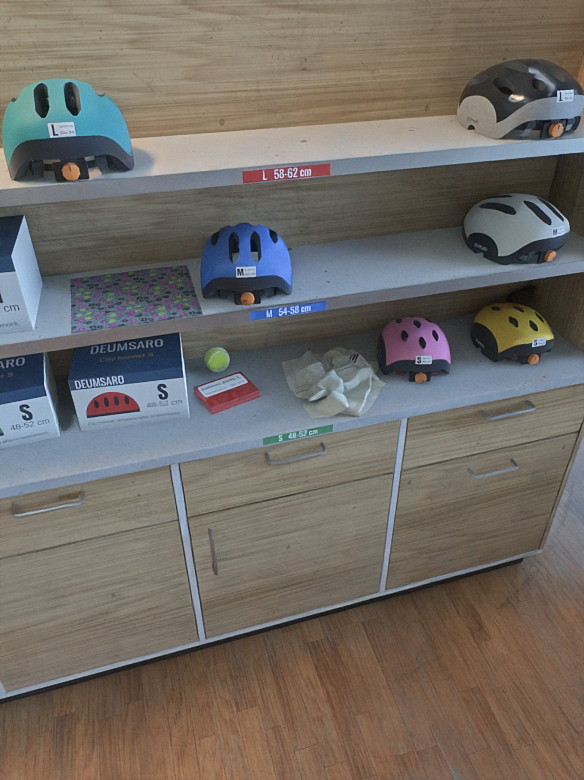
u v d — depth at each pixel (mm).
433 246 1535
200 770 1602
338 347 1637
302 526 1632
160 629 1703
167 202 1389
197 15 1202
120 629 1653
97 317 1236
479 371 1583
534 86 1227
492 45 1404
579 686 1780
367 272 1410
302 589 1792
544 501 1902
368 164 1155
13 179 1041
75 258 1400
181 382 1368
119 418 1390
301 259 1473
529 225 1384
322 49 1303
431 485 1694
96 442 1358
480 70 1428
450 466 1671
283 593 1776
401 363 1504
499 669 1824
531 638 1907
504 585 2069
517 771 1595
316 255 1493
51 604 1520
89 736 1674
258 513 1553
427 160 1186
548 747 1643
